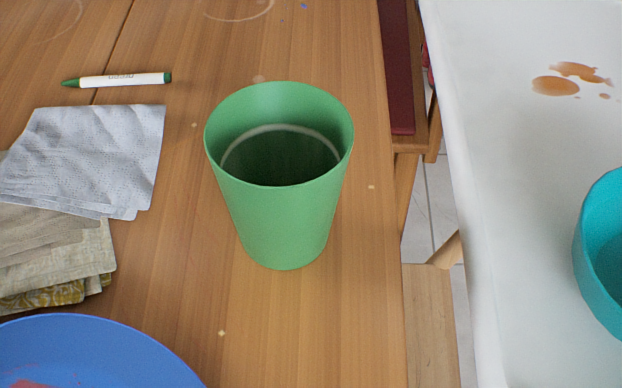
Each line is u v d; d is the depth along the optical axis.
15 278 0.334
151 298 0.338
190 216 0.374
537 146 0.398
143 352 0.297
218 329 0.327
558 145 0.399
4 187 0.359
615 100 0.431
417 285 0.870
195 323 0.329
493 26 0.483
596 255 0.334
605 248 0.339
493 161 0.389
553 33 0.482
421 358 0.799
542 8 0.505
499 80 0.440
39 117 0.414
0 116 0.433
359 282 0.346
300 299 0.339
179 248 0.359
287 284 0.345
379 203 0.381
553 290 0.328
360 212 0.376
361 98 0.440
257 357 0.317
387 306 0.336
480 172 0.383
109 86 0.451
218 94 0.443
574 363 0.300
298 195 0.279
